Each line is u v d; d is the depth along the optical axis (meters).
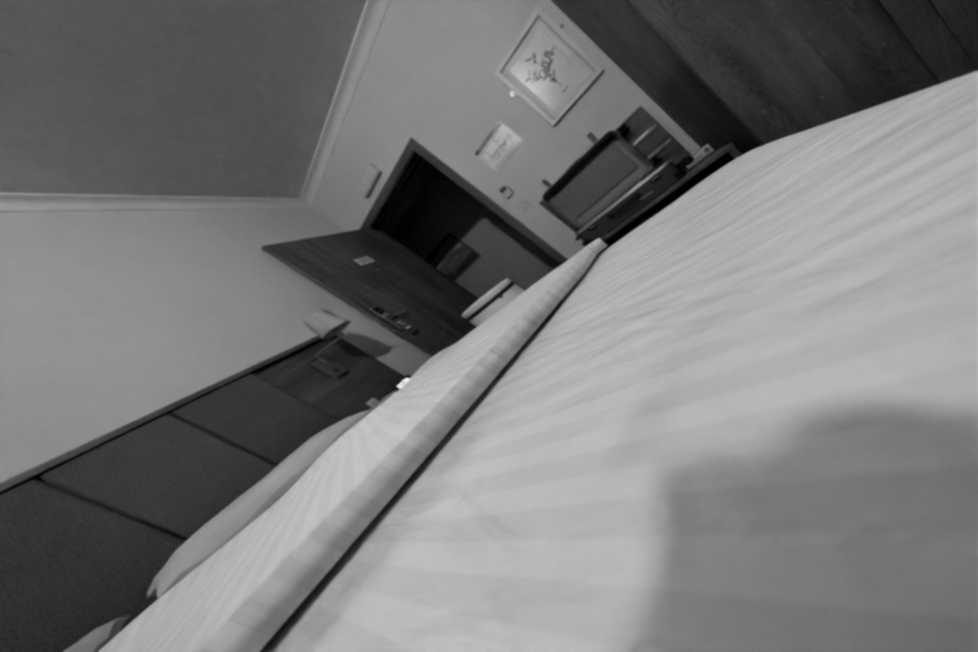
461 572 0.108
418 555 0.136
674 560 0.066
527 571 0.090
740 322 0.118
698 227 0.266
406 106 1.907
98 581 0.774
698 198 0.364
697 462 0.082
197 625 0.183
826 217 0.138
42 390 0.978
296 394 1.413
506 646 0.075
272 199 2.279
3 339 1.005
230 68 1.429
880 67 0.997
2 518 0.756
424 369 0.720
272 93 1.653
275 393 1.337
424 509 0.171
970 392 0.056
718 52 1.068
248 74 1.500
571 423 0.141
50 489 0.827
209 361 1.319
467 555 0.114
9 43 0.973
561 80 1.629
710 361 0.111
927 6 0.898
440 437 0.238
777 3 0.969
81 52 1.087
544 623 0.074
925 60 0.961
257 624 0.153
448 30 1.623
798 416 0.074
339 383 1.580
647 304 0.198
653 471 0.089
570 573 0.080
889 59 0.982
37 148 1.214
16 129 1.134
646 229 0.429
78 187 1.412
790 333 0.097
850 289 0.095
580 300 0.345
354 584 0.154
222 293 1.574
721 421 0.087
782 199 0.188
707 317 0.137
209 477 1.027
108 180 1.470
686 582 0.061
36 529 0.773
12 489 0.794
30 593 0.712
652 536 0.074
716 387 0.099
